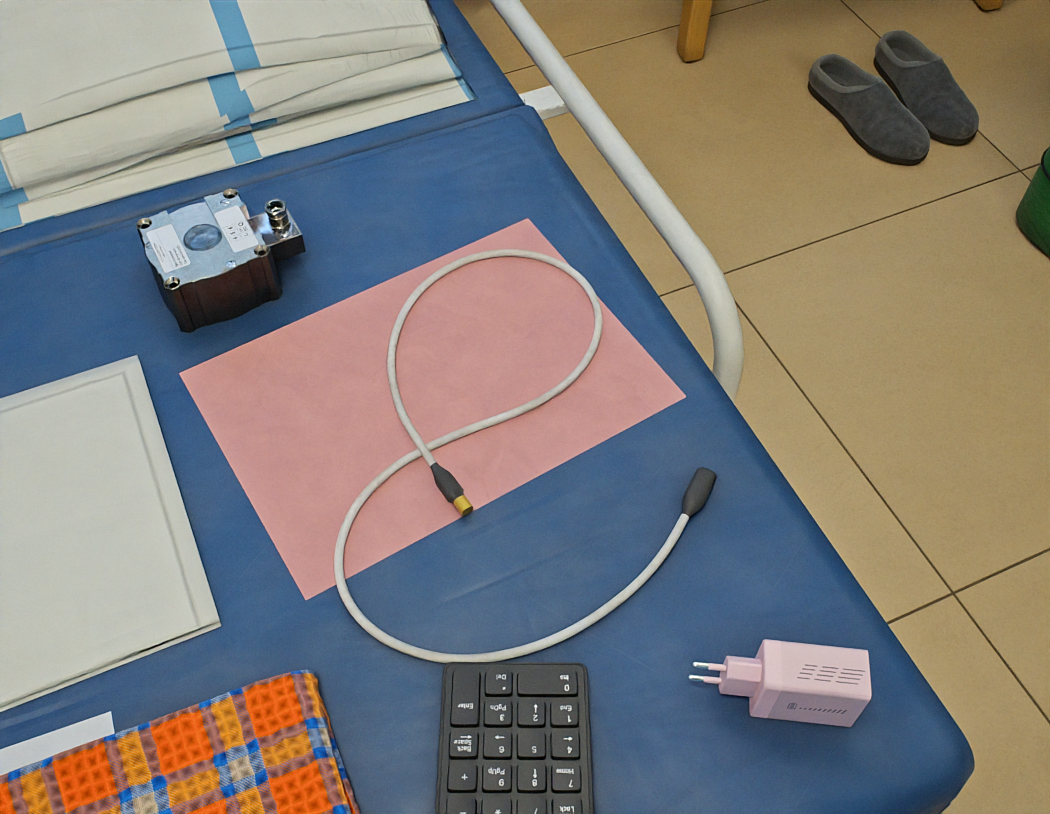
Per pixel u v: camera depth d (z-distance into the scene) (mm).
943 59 2021
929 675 1315
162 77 883
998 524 1439
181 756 600
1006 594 1379
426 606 668
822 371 1588
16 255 843
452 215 868
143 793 588
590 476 724
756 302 1667
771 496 715
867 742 620
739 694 620
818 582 679
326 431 745
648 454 735
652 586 677
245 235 788
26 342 790
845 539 1425
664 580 679
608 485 720
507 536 697
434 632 658
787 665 595
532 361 781
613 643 654
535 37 1064
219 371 775
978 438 1520
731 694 622
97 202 873
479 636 657
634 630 659
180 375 773
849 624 662
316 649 652
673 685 639
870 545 1420
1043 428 1530
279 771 594
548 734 610
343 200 878
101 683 639
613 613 666
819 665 595
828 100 1920
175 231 791
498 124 933
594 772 609
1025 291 1682
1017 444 1514
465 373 774
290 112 917
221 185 889
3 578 674
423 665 646
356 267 835
